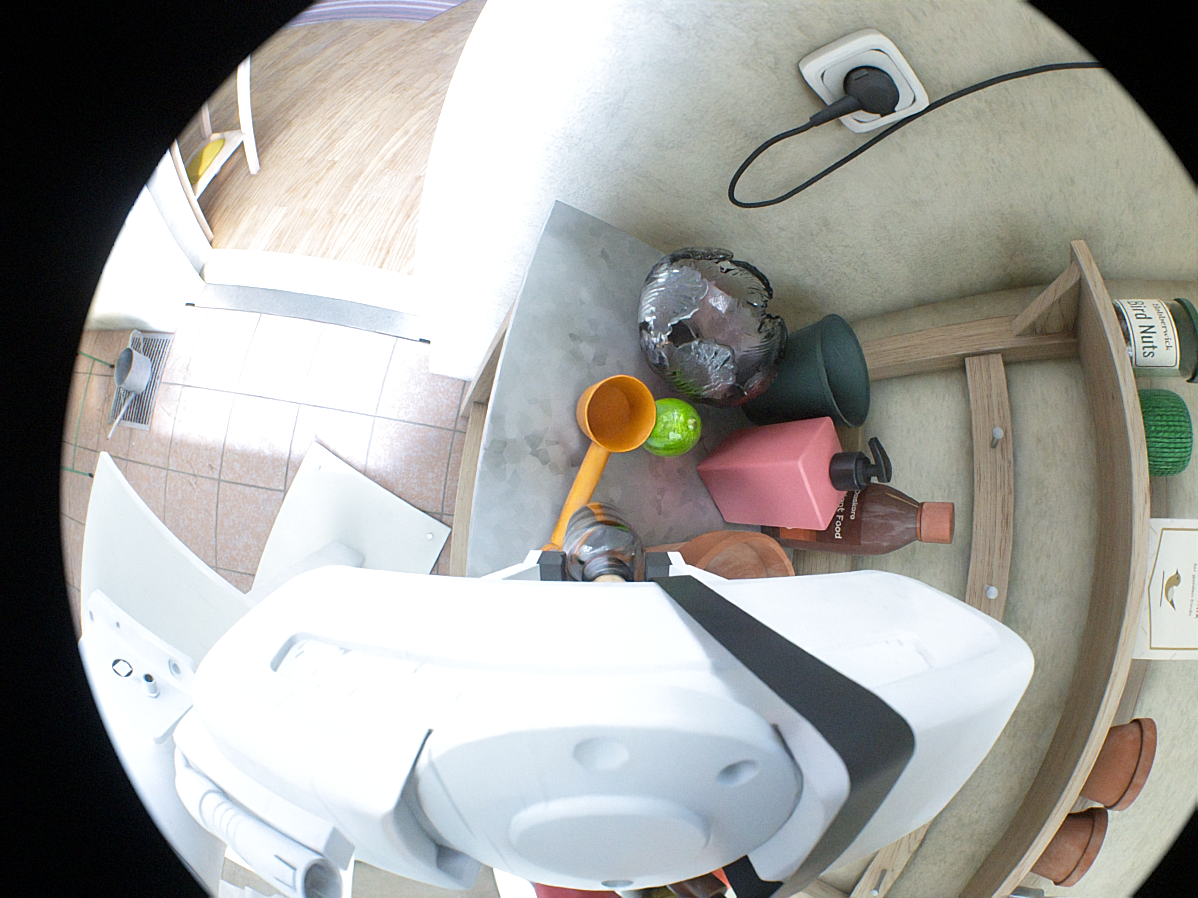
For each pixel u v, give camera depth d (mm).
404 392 833
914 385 413
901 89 109
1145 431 108
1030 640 254
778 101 169
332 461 700
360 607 63
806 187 246
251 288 441
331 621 55
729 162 250
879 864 270
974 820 223
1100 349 142
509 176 267
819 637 72
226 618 105
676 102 185
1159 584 92
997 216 197
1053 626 234
